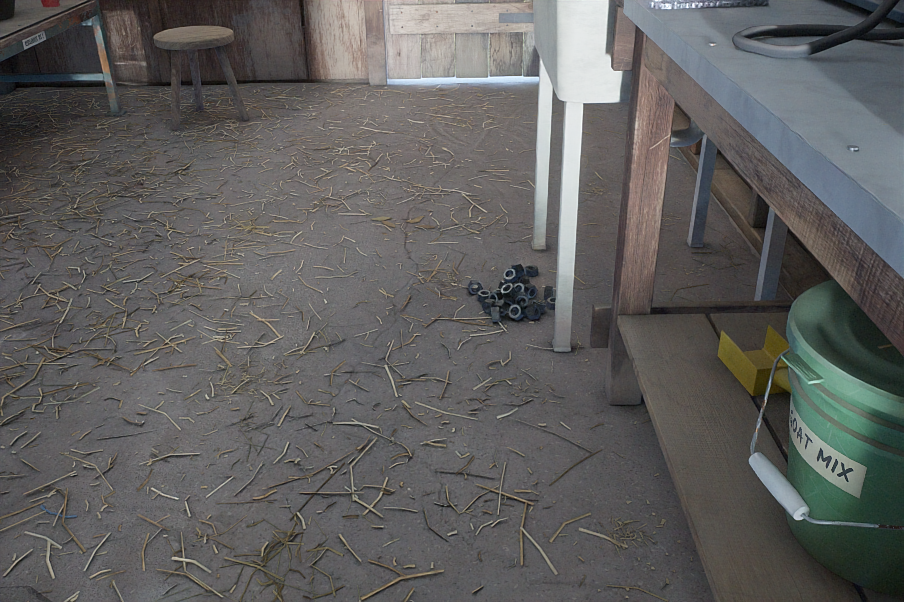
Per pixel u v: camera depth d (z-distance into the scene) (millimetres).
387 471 1404
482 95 3502
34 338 1803
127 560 1238
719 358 1328
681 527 1278
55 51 3665
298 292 1977
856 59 803
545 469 1402
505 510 1317
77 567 1227
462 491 1357
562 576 1196
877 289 569
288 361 1711
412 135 3040
